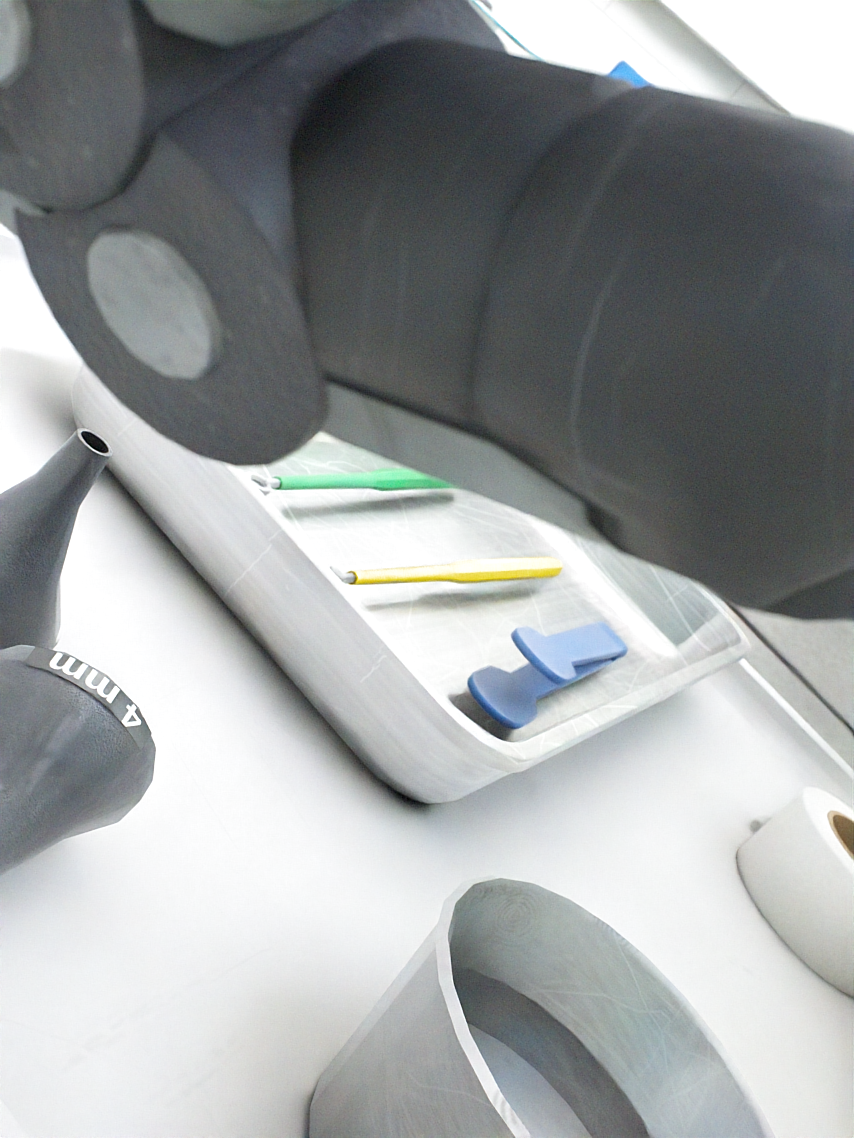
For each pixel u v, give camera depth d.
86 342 0.062
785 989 0.339
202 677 0.262
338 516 0.369
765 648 1.135
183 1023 0.190
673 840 0.362
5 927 0.181
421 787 0.271
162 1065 0.181
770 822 0.381
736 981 0.323
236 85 0.053
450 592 0.384
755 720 0.498
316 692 0.276
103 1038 0.178
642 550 0.051
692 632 0.478
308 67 0.054
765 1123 0.201
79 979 0.183
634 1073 0.213
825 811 0.378
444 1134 0.167
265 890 0.225
